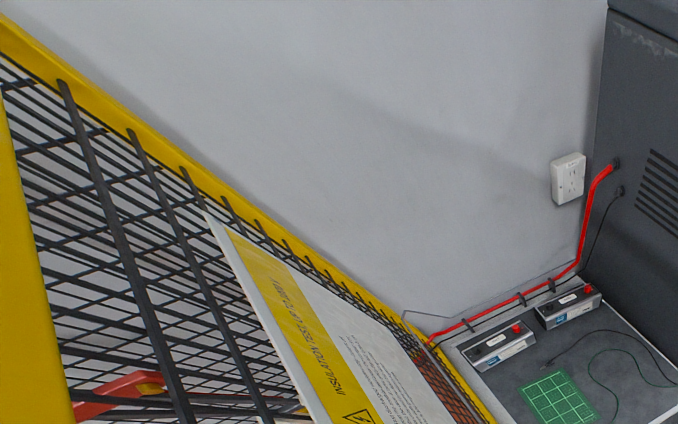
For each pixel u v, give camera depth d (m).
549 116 0.455
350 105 0.325
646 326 0.771
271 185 0.348
